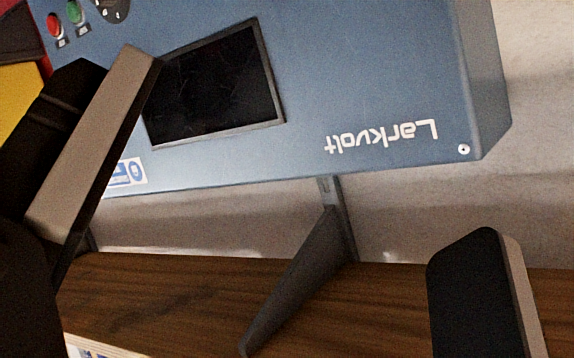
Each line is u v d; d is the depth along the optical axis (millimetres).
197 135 507
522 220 466
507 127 392
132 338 547
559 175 432
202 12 449
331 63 385
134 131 581
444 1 318
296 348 432
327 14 372
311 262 526
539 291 410
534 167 443
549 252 461
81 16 562
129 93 70
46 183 56
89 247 1005
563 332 352
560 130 420
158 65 76
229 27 436
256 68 427
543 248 463
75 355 1347
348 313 465
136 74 73
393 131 372
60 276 64
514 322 88
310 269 523
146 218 877
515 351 85
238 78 444
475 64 341
